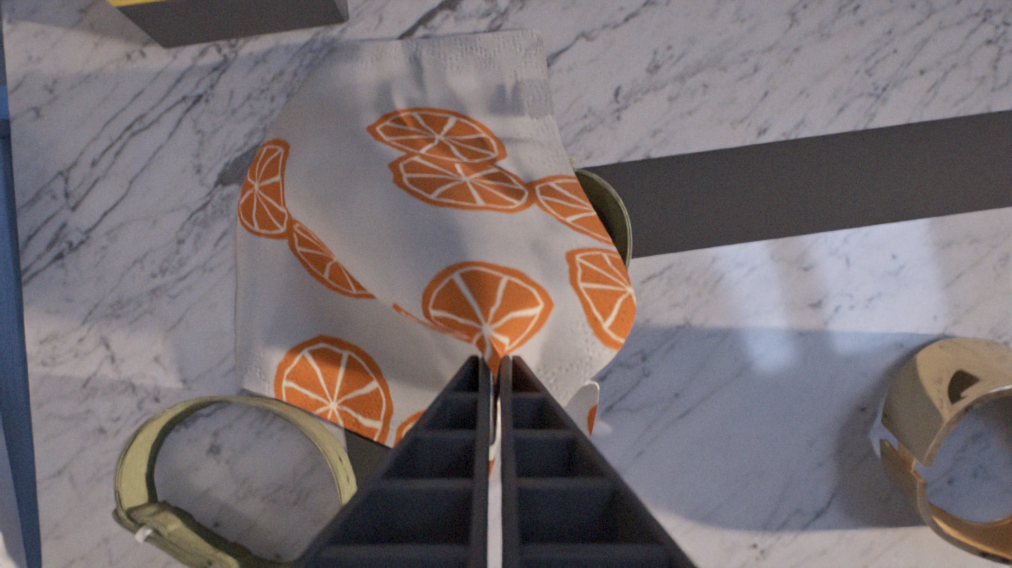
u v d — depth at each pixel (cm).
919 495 21.0
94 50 25.7
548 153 23.0
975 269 24.6
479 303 14.5
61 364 24.5
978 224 24.8
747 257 24.7
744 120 25.3
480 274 15.1
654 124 25.3
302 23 25.2
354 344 24.2
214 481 24.0
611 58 25.5
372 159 19.7
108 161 25.2
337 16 25.0
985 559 21.5
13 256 47.8
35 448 24.2
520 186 20.2
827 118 25.3
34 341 24.6
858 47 25.5
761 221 24.8
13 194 48.5
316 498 23.9
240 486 24.0
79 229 25.0
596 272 16.7
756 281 24.6
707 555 23.7
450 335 19.0
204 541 22.6
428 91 24.3
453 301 14.6
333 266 23.0
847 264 24.7
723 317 24.5
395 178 18.6
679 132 25.2
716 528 23.8
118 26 25.8
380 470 10.0
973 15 25.6
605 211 24.6
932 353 23.3
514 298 14.8
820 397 24.2
